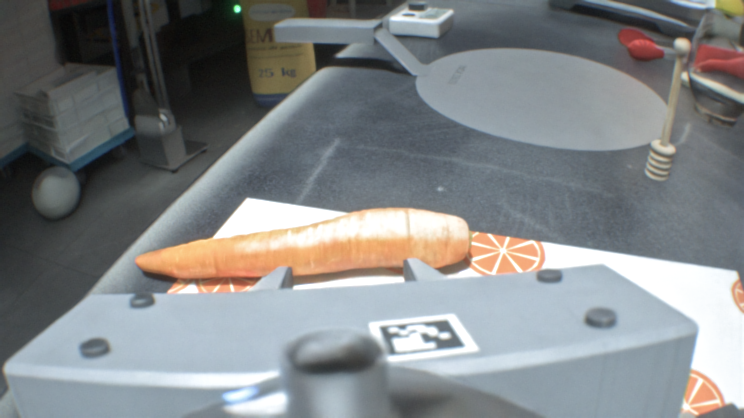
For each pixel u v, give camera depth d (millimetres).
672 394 76
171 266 262
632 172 345
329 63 563
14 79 2190
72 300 1576
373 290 108
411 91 479
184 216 326
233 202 336
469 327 85
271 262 256
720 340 208
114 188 2197
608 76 513
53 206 1917
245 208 328
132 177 2269
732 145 380
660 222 293
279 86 2695
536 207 314
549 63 544
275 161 379
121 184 2222
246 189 349
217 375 72
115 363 75
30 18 2148
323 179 354
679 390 76
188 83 3098
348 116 438
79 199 2060
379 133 407
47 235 1913
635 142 382
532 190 330
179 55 2890
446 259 259
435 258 258
